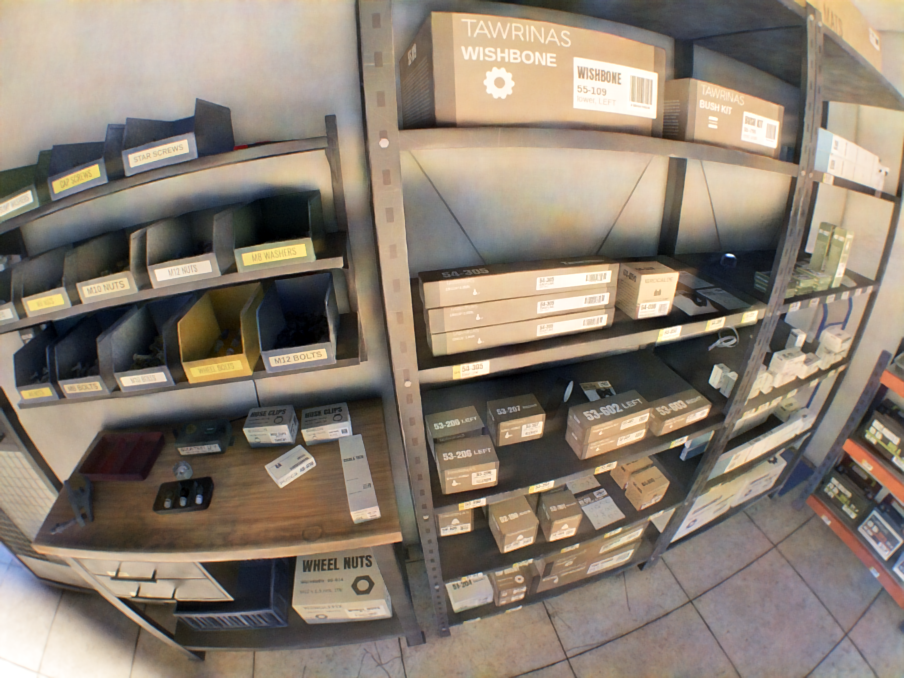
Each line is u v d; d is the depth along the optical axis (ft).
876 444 3.453
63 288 1.753
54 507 2.141
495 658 3.614
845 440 3.853
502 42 1.382
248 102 2.325
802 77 1.718
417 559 4.948
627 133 1.720
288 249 2.085
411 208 3.024
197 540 2.176
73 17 1.485
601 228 3.506
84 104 1.885
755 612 3.435
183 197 2.502
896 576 2.568
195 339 2.450
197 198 2.540
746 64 2.937
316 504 2.561
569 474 2.747
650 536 4.561
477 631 3.951
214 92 2.214
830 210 4.272
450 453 2.664
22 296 1.668
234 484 2.684
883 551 2.979
